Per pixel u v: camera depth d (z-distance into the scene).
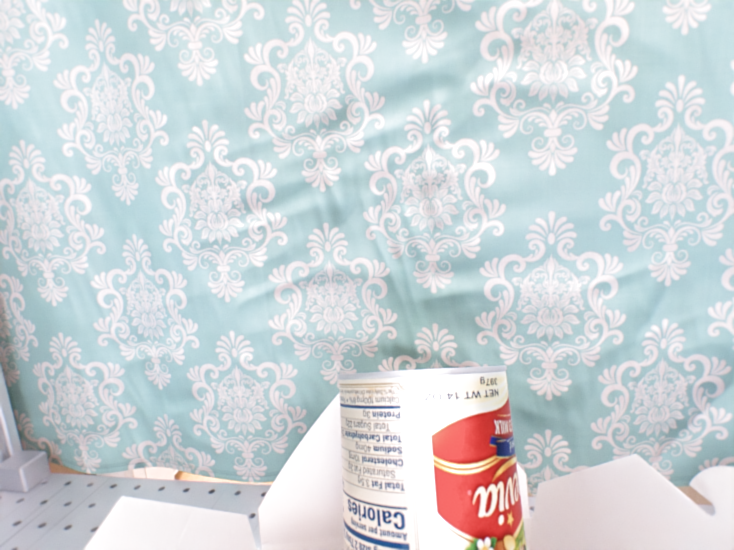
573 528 0.201
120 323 0.390
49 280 0.380
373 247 0.346
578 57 0.279
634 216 0.298
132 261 0.375
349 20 0.313
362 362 0.367
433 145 0.313
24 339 0.408
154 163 0.341
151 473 1.296
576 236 0.301
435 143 0.313
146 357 0.393
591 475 0.190
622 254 0.302
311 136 0.333
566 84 0.283
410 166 0.324
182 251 0.352
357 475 0.169
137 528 0.128
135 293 0.382
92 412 0.401
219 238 0.344
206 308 0.358
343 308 0.359
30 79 0.349
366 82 0.320
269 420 0.373
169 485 0.388
